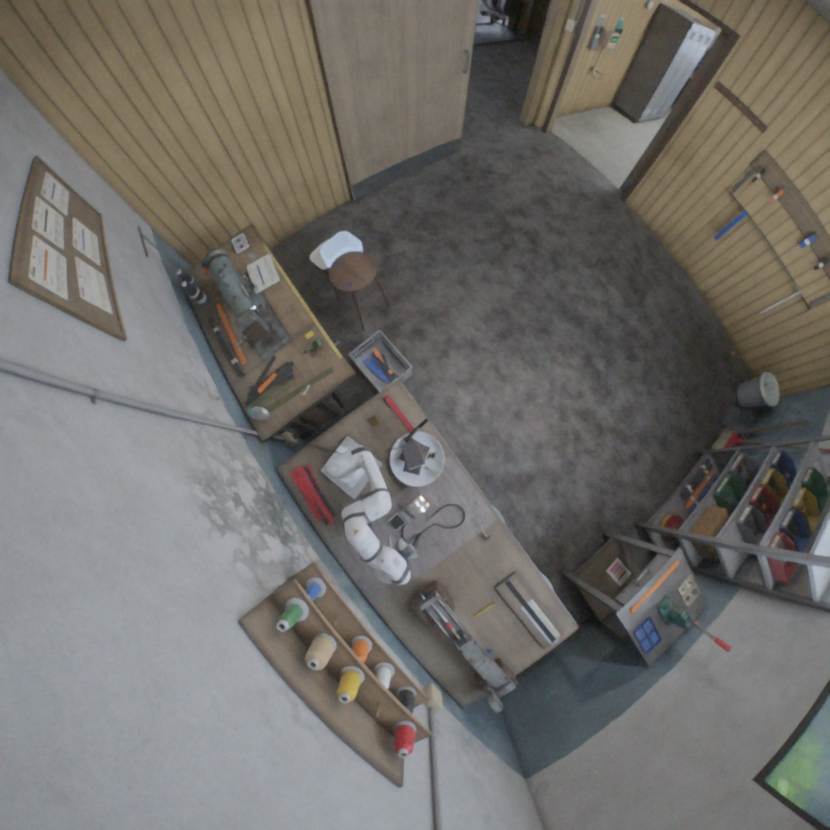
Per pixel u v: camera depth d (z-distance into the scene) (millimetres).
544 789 936
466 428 2262
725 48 684
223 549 753
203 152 1369
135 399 740
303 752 451
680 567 1344
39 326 444
